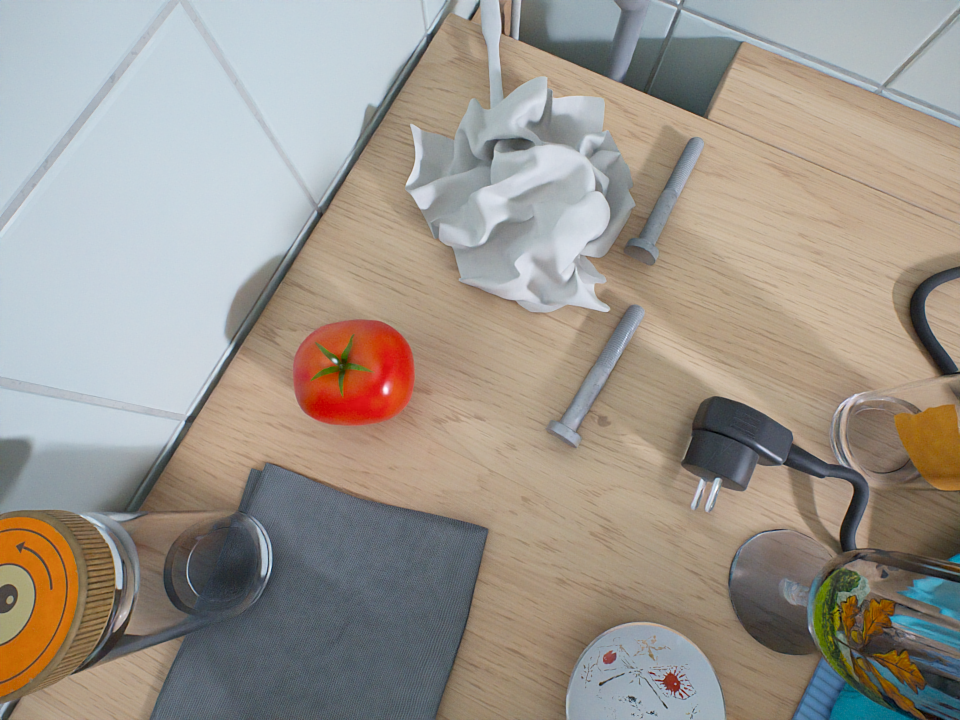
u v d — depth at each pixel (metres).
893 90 0.358
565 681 0.272
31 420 0.206
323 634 0.274
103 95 0.178
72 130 0.173
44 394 0.208
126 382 0.245
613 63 0.386
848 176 0.344
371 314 0.317
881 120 0.353
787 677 0.274
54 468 0.228
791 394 0.309
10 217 0.167
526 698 0.270
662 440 0.302
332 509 0.287
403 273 0.323
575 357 0.312
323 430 0.300
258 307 0.320
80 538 0.173
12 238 0.170
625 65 0.386
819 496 0.296
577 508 0.292
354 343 0.258
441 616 0.275
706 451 0.271
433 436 0.300
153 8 0.179
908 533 0.292
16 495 0.216
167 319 0.252
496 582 0.283
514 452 0.299
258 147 0.257
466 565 0.276
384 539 0.284
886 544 0.290
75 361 0.213
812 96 0.357
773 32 0.358
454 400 0.305
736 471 0.264
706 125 0.350
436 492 0.293
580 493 0.294
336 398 0.253
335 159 0.326
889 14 0.316
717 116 0.352
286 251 0.321
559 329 0.316
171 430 0.294
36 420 0.209
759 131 0.350
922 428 0.236
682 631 0.279
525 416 0.304
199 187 0.233
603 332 0.316
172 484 0.292
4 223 0.167
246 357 0.310
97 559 0.173
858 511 0.278
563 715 0.269
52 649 0.161
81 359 0.216
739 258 0.328
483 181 0.321
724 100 0.355
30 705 0.267
